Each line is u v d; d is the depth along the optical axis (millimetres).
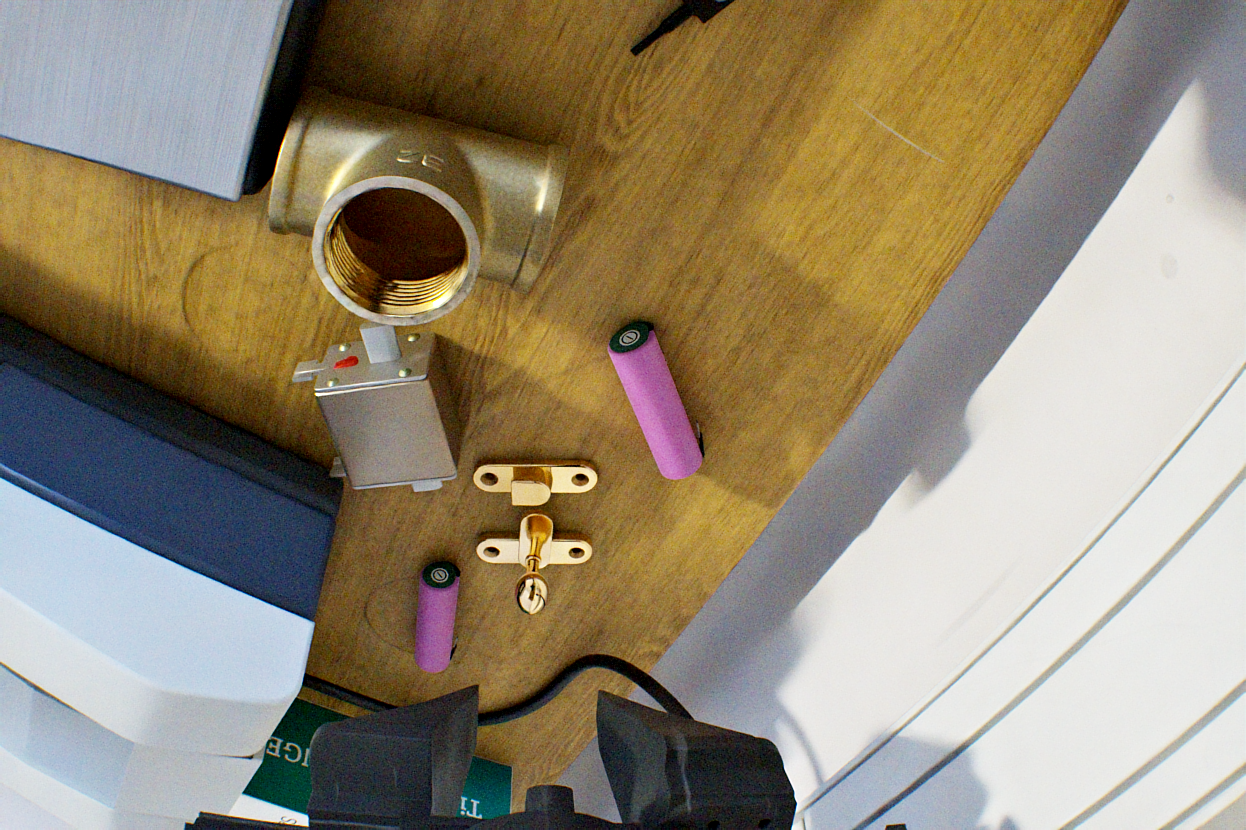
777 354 369
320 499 377
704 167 318
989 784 251
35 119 246
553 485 404
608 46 290
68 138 251
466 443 394
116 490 317
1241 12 276
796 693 461
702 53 292
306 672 497
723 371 373
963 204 326
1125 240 328
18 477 292
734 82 298
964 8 278
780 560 523
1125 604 231
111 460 324
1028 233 393
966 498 385
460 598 456
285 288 344
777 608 509
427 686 503
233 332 355
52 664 278
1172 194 306
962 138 309
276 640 317
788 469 407
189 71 242
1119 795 203
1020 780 239
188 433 357
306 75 291
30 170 303
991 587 351
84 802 339
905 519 424
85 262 331
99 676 276
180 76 243
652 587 453
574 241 336
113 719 291
